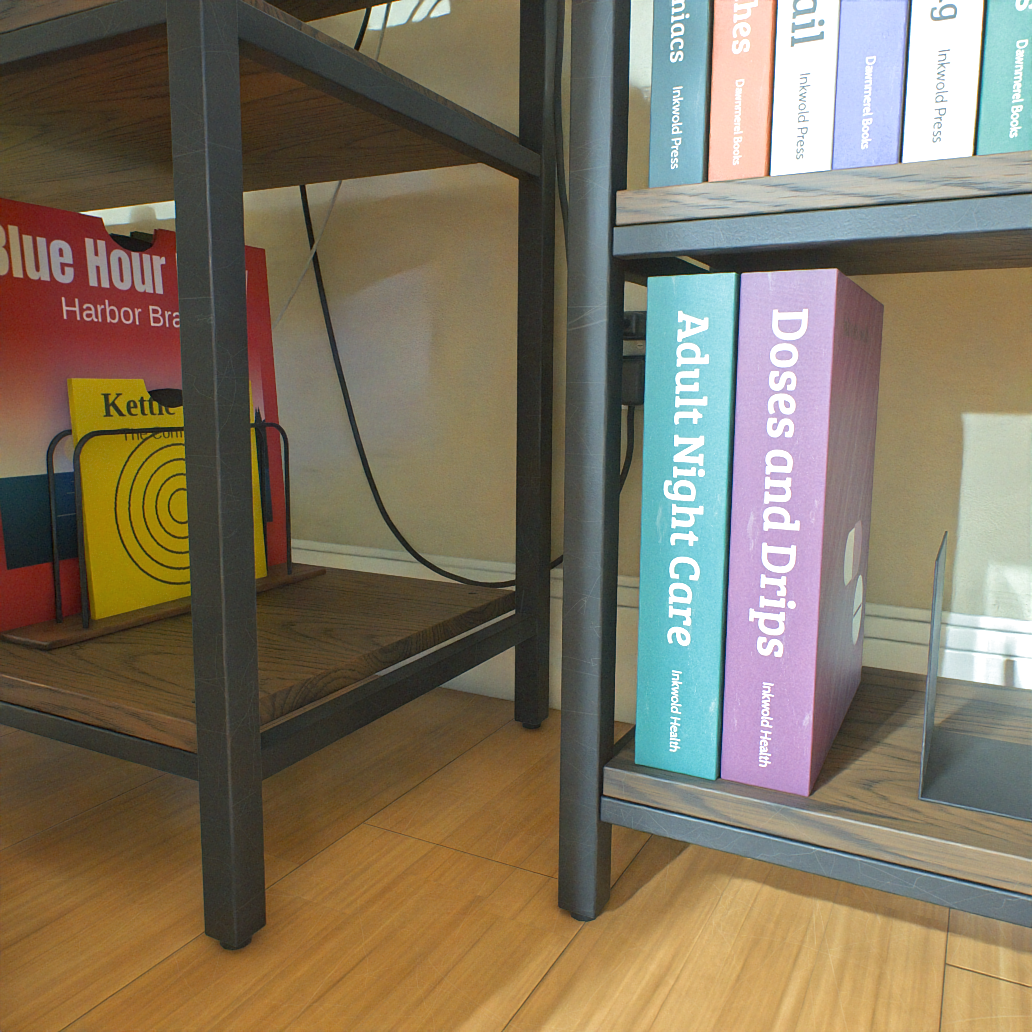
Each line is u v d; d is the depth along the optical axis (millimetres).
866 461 603
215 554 469
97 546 688
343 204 950
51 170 832
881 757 532
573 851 528
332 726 563
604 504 494
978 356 691
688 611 493
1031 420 679
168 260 784
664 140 470
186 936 517
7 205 655
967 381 696
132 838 628
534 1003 464
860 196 419
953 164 400
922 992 475
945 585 720
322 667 596
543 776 733
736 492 477
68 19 478
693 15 455
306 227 924
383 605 765
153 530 734
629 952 506
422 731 826
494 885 573
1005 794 481
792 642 473
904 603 736
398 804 682
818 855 463
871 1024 450
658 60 466
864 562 634
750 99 451
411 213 913
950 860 434
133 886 568
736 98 454
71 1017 451
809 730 474
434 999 466
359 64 542
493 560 915
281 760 523
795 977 486
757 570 477
